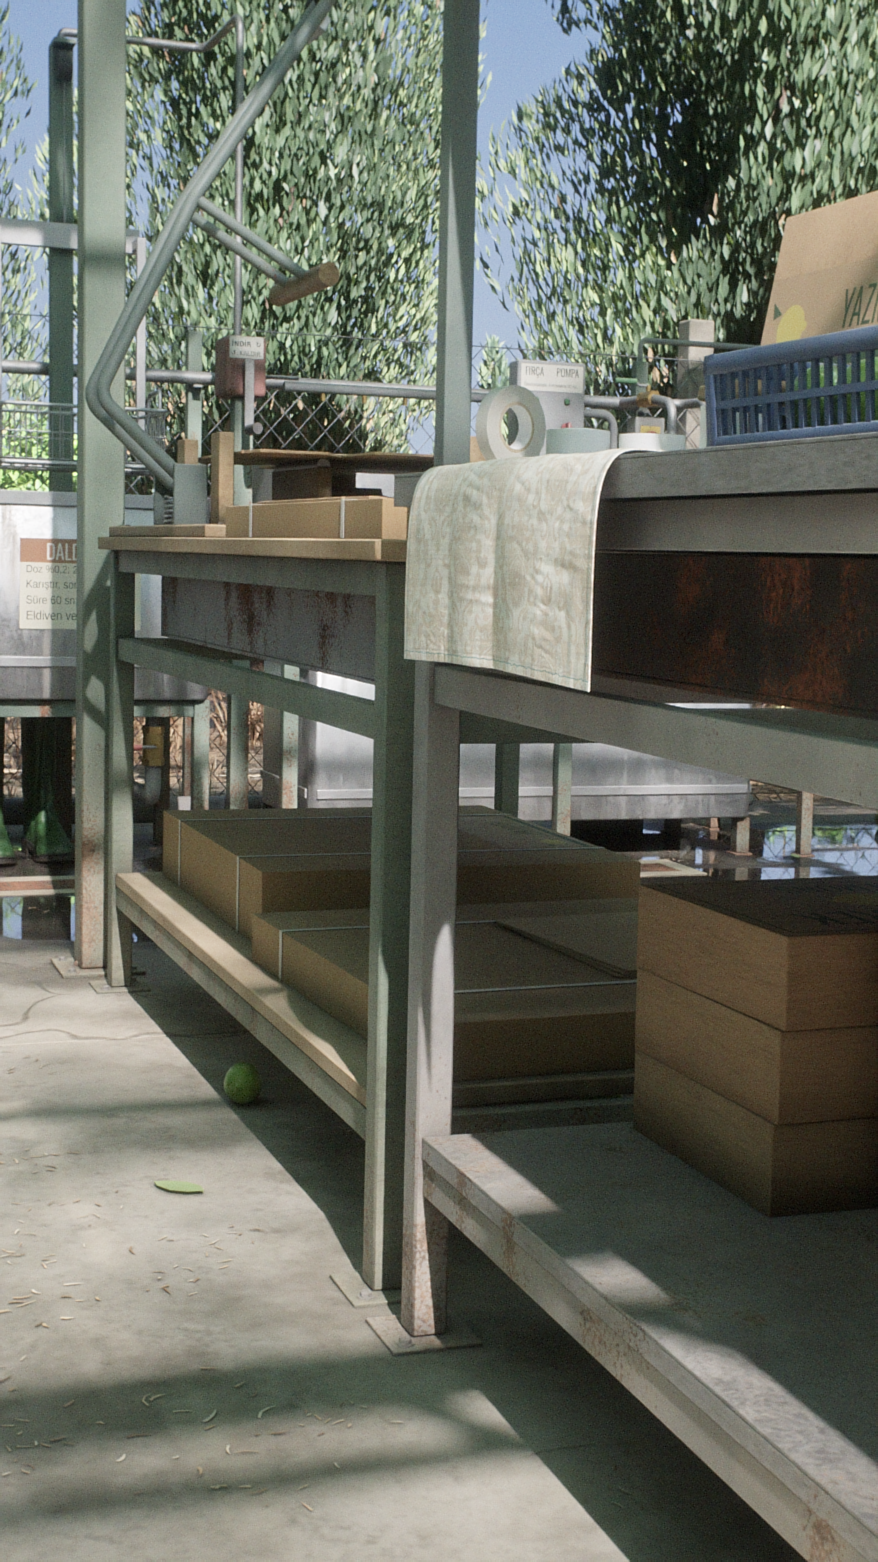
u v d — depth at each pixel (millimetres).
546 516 1682
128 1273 2339
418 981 2124
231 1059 3325
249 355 5277
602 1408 2005
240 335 5358
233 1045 3419
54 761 5438
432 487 1966
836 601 1484
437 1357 2119
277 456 3308
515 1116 2335
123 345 3282
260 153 8067
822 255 2043
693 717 1532
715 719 1498
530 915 3073
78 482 3923
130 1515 1761
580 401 6088
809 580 1521
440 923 2121
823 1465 1389
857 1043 1918
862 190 8215
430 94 8769
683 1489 1837
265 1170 2737
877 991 1918
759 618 1595
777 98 8944
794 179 8187
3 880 4997
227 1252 2416
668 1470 1874
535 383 6033
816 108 8882
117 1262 2374
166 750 5670
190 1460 1868
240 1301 2261
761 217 8452
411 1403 2004
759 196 8926
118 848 3799
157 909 3437
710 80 8616
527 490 1730
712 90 8683
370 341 9448
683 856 5753
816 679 1512
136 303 3289
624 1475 1861
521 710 1863
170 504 3383
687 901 2057
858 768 1310
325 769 5352
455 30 2040
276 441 8859
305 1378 2057
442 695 2068
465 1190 2012
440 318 2082
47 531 5009
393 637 2221
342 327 8361
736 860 5705
